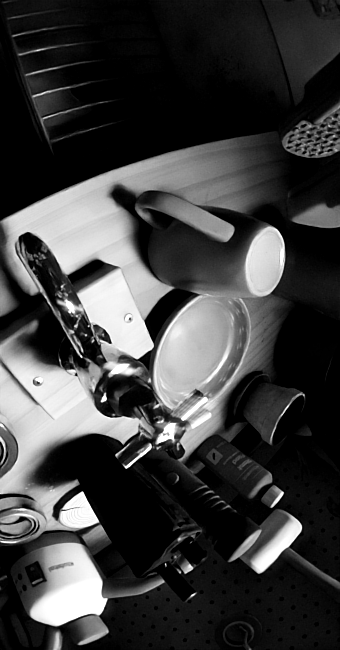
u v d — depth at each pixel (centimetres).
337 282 25.9
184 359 32.7
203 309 32.2
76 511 29.9
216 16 26.8
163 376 31.8
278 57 27.2
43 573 22.7
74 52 43.2
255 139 29.3
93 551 37.4
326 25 17.8
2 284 18.6
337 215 8.3
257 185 32.3
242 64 32.1
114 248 23.7
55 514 29.3
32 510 23.8
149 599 29.5
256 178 31.7
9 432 20.1
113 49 44.4
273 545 28.3
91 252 22.5
